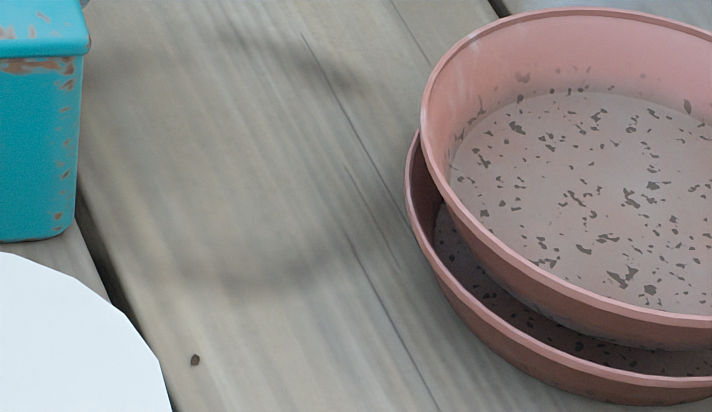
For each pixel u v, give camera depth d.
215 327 0.452
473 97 0.487
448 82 0.474
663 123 0.511
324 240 0.481
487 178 0.478
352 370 0.454
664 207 0.486
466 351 0.467
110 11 0.521
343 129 0.511
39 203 0.444
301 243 0.478
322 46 0.533
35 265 0.384
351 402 0.447
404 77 0.532
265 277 0.467
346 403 0.446
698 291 0.467
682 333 0.437
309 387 0.447
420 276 0.481
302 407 0.442
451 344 0.467
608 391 0.456
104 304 0.381
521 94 0.501
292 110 0.512
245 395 0.440
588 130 0.501
